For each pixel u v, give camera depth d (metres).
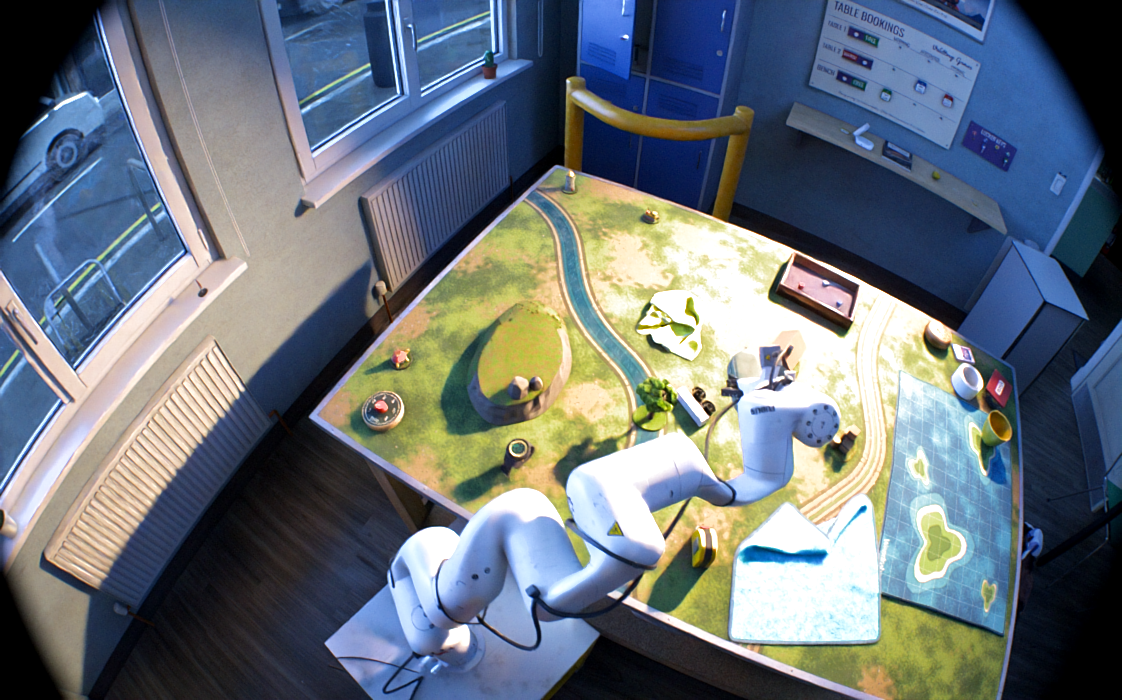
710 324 1.357
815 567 0.962
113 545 1.289
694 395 1.183
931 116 1.954
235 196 1.438
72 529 1.097
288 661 1.567
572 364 1.269
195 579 1.707
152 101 1.010
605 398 1.213
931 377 1.269
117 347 1.223
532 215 1.619
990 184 1.986
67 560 1.084
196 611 1.625
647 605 0.931
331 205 1.885
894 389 1.241
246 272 1.626
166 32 0.890
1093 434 1.993
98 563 1.224
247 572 1.759
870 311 1.416
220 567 1.756
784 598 0.927
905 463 1.103
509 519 0.641
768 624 0.896
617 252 1.517
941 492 1.050
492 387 1.172
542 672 0.980
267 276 1.731
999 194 1.984
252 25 1.143
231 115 1.265
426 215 2.412
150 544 1.471
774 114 2.512
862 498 1.052
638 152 2.682
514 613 1.057
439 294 1.404
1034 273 1.697
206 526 1.814
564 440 1.146
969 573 0.915
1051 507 1.886
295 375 2.089
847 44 1.959
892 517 1.018
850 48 1.966
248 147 1.392
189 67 1.030
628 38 2.068
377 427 1.137
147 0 0.769
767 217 3.028
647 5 2.361
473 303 1.385
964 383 1.202
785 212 2.935
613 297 1.406
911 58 1.802
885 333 1.364
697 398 1.183
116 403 1.178
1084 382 2.200
